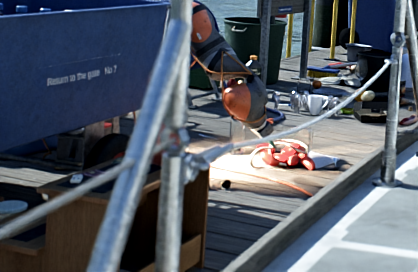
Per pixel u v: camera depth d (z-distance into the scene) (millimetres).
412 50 1719
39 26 2278
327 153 3659
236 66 3174
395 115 1656
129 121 4000
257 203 2900
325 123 4268
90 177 2031
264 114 3192
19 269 1996
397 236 1380
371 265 1258
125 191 753
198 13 3195
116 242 738
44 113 2355
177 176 838
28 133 2305
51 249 1964
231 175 3216
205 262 2351
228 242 2515
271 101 4748
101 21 2542
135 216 2361
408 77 5420
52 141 3391
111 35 2603
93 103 2569
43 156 3255
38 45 2286
